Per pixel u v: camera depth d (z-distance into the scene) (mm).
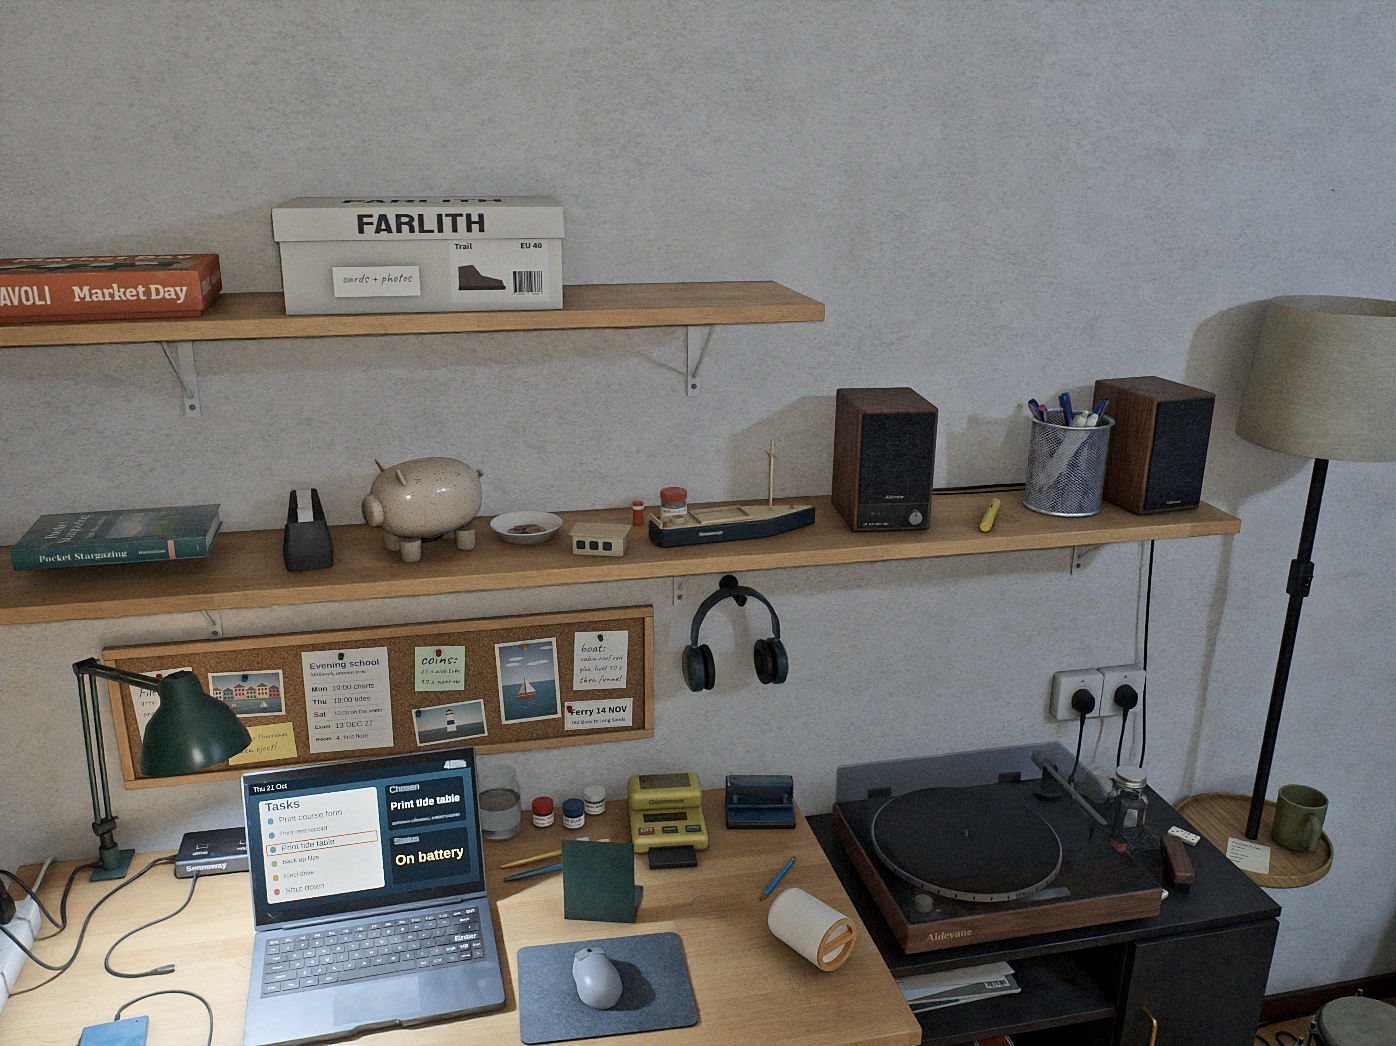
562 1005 1476
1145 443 1744
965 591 1984
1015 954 1708
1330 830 2354
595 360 1720
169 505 1651
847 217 1735
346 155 1558
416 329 1411
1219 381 1963
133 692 1712
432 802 1645
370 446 1688
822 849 1941
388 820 1630
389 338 1646
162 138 1503
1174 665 2132
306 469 1678
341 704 1788
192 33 1473
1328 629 2186
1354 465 2080
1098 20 1723
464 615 1801
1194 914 1784
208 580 1500
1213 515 1784
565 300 1526
